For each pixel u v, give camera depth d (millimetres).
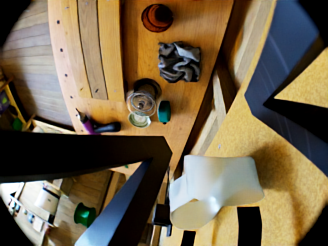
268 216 100
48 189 1661
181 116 651
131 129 753
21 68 1592
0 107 1614
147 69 520
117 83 530
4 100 1695
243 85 218
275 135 126
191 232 202
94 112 707
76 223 1614
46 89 1850
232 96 376
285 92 117
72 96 652
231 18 482
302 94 93
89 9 343
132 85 575
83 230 1739
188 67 472
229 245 139
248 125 186
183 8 360
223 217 184
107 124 714
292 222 70
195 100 584
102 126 722
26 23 1090
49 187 1689
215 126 535
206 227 227
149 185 55
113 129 700
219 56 556
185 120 663
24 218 1485
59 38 446
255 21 294
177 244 368
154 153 67
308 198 65
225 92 383
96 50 444
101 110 691
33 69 1603
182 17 381
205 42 425
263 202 116
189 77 483
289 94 111
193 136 895
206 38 415
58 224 1673
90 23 377
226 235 156
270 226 92
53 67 1572
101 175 2432
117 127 704
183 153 1118
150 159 64
